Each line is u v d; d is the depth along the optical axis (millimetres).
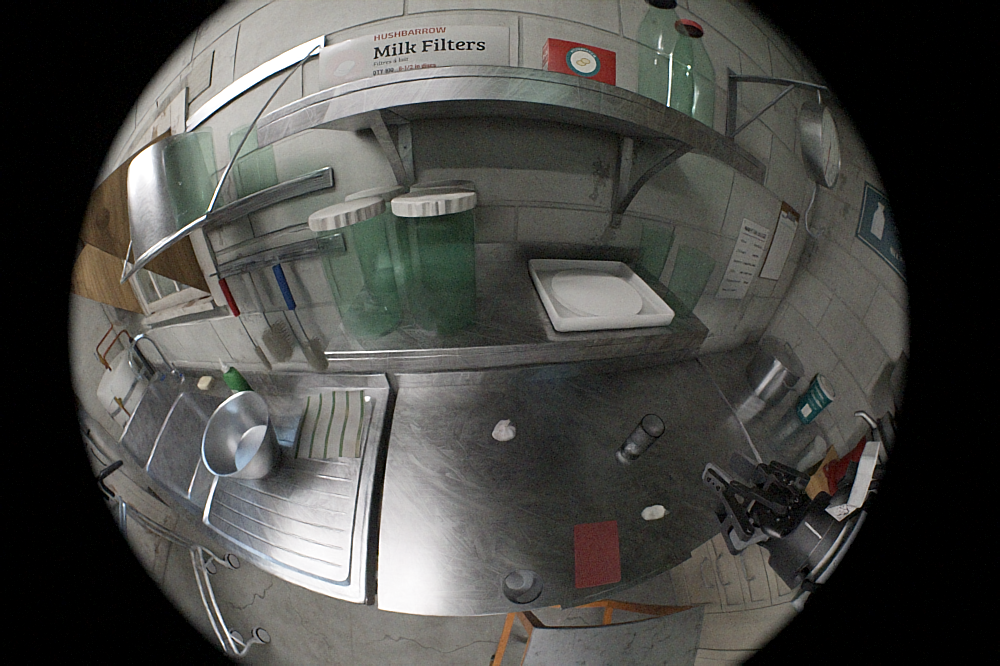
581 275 450
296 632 355
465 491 499
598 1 158
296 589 595
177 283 410
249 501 373
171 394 599
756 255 530
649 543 358
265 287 488
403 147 358
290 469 482
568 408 677
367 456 550
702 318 692
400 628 580
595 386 735
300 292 515
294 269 476
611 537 384
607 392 714
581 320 327
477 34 122
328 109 134
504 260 520
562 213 468
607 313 356
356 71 127
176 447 447
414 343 321
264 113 242
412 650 479
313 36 164
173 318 465
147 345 500
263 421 513
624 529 399
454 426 636
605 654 185
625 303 379
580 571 334
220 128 213
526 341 326
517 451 580
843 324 311
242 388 528
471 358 328
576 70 190
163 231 138
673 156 265
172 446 424
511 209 458
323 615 523
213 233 361
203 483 495
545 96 150
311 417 622
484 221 470
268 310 534
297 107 123
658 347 354
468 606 290
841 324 323
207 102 147
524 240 501
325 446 557
